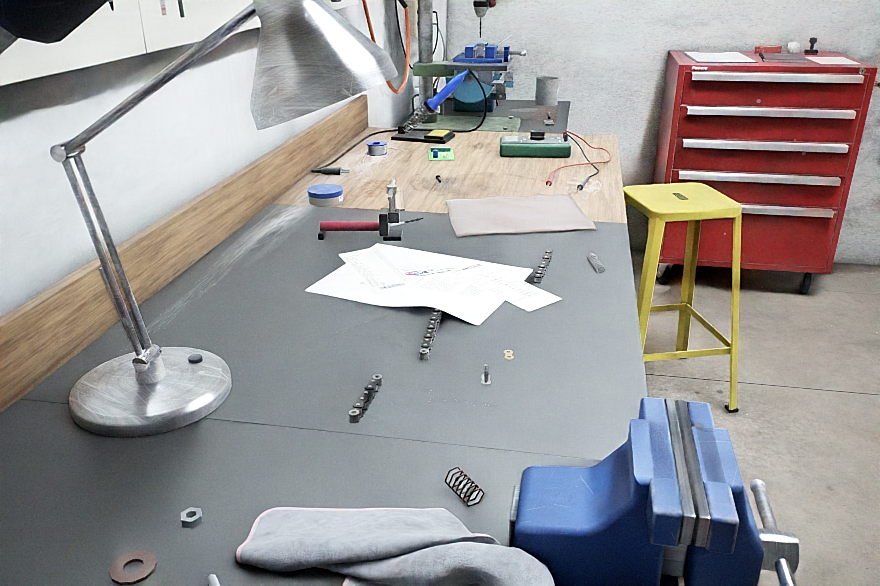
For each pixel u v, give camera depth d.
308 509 0.678
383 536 0.615
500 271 1.184
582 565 0.560
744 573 0.539
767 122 2.894
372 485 0.714
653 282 2.196
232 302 1.087
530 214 1.432
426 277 1.160
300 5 0.640
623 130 3.465
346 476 0.726
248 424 0.807
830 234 3.018
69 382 0.887
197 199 1.233
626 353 0.946
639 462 0.539
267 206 1.495
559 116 2.698
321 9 0.647
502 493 0.703
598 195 1.554
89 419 0.791
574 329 1.006
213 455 0.758
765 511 0.603
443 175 1.698
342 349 0.958
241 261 1.231
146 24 1.044
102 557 0.631
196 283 1.150
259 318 1.039
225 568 0.619
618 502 0.545
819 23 3.152
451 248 1.281
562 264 1.214
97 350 0.958
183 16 1.079
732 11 3.192
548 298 1.092
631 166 3.523
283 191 1.572
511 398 0.851
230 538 0.651
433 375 0.898
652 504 0.501
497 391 0.865
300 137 1.646
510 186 1.616
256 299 1.096
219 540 0.649
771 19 3.177
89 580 0.609
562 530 0.553
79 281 0.941
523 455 0.755
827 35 3.164
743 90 2.864
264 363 0.926
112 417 0.788
